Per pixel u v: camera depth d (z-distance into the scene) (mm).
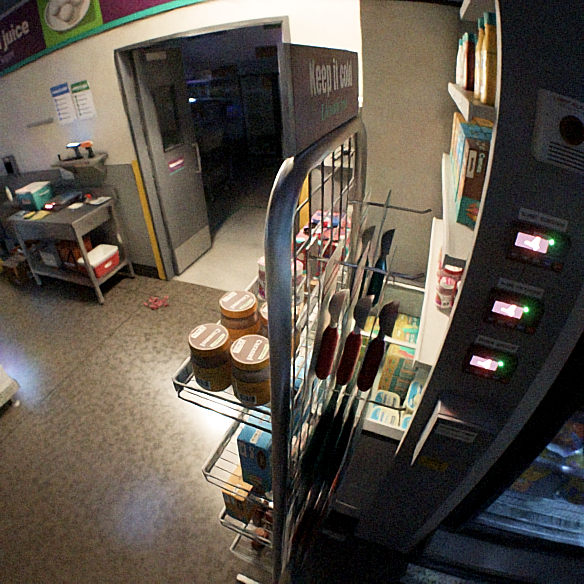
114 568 1612
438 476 1018
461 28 890
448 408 778
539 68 322
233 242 4113
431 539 1218
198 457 2091
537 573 950
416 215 1581
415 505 1180
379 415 1353
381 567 1444
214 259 3860
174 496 1911
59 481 2043
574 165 352
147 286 3621
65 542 1734
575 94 305
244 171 6308
